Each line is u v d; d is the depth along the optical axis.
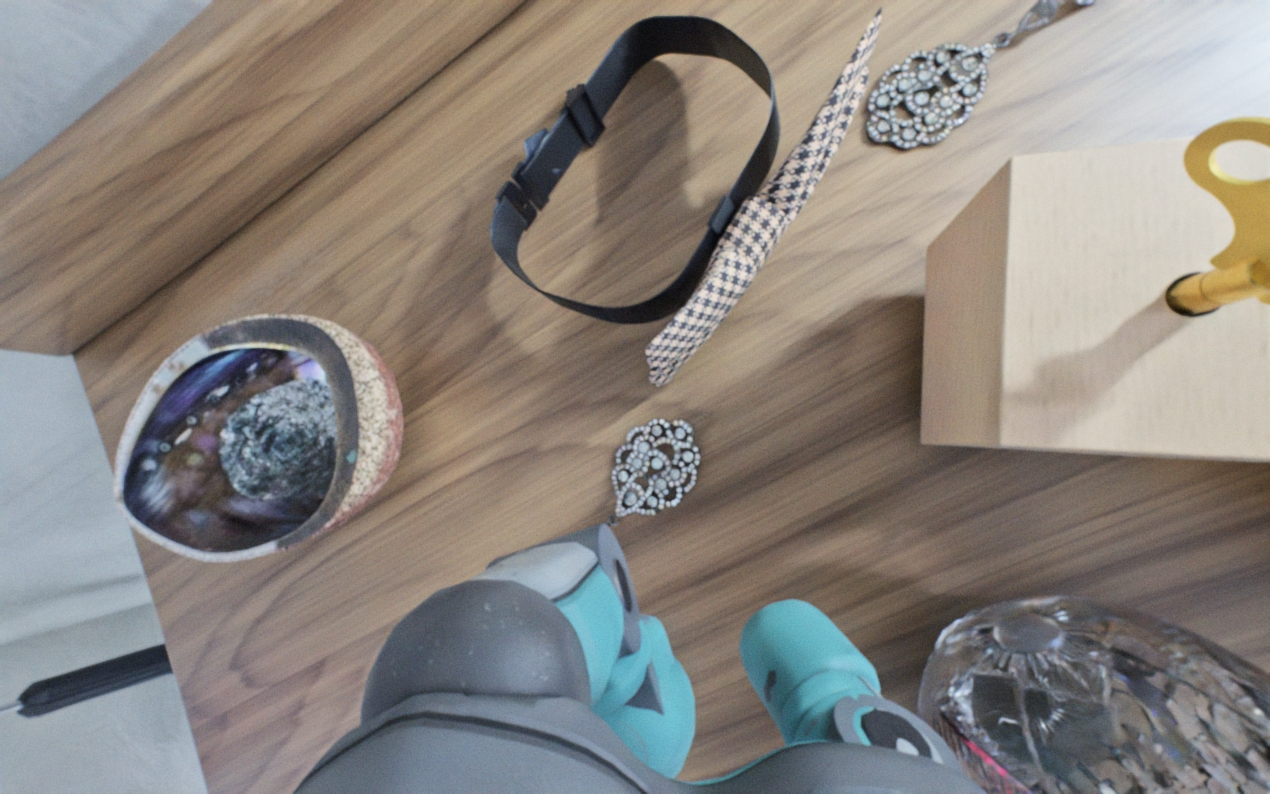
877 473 0.205
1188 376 0.121
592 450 0.236
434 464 0.257
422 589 0.255
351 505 0.216
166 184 0.252
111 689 0.748
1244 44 0.184
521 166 0.221
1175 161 0.124
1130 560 0.184
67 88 0.239
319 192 0.284
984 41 0.204
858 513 0.206
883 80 0.210
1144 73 0.191
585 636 0.067
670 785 0.052
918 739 0.103
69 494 0.546
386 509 0.262
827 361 0.212
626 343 0.234
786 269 0.218
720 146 0.228
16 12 0.213
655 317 0.209
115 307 0.304
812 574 0.209
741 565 0.217
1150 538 0.182
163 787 0.952
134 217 0.260
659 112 0.236
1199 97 0.186
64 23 0.221
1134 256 0.125
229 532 0.249
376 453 0.215
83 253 0.266
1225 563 0.178
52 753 0.863
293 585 0.275
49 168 0.233
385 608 0.259
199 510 0.259
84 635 0.955
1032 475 0.192
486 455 0.249
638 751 0.098
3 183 0.239
